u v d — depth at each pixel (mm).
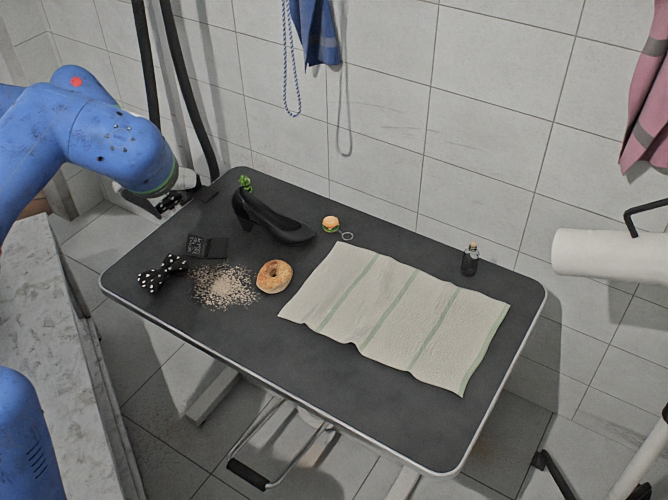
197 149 2130
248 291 1502
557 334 1719
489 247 1663
